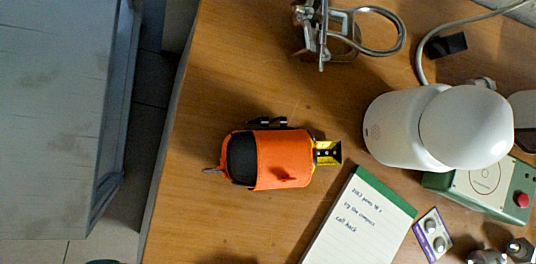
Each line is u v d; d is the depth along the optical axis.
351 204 0.397
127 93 1.007
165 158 0.339
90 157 0.483
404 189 0.431
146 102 1.155
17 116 0.456
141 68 1.152
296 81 0.386
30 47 0.463
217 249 0.353
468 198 0.402
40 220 0.462
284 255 0.377
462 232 0.461
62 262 1.065
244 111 0.366
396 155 0.360
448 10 0.461
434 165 0.338
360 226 0.400
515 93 0.479
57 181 0.469
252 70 0.370
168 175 0.339
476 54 0.476
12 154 0.454
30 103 0.461
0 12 0.453
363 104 0.414
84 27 0.484
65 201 0.472
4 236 0.449
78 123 0.479
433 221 0.440
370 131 0.387
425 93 0.337
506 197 0.421
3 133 0.451
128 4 0.974
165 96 1.175
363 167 0.412
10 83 0.455
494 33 0.488
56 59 0.472
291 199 0.381
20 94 0.458
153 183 0.926
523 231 0.498
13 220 0.452
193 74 0.349
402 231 0.419
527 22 0.521
